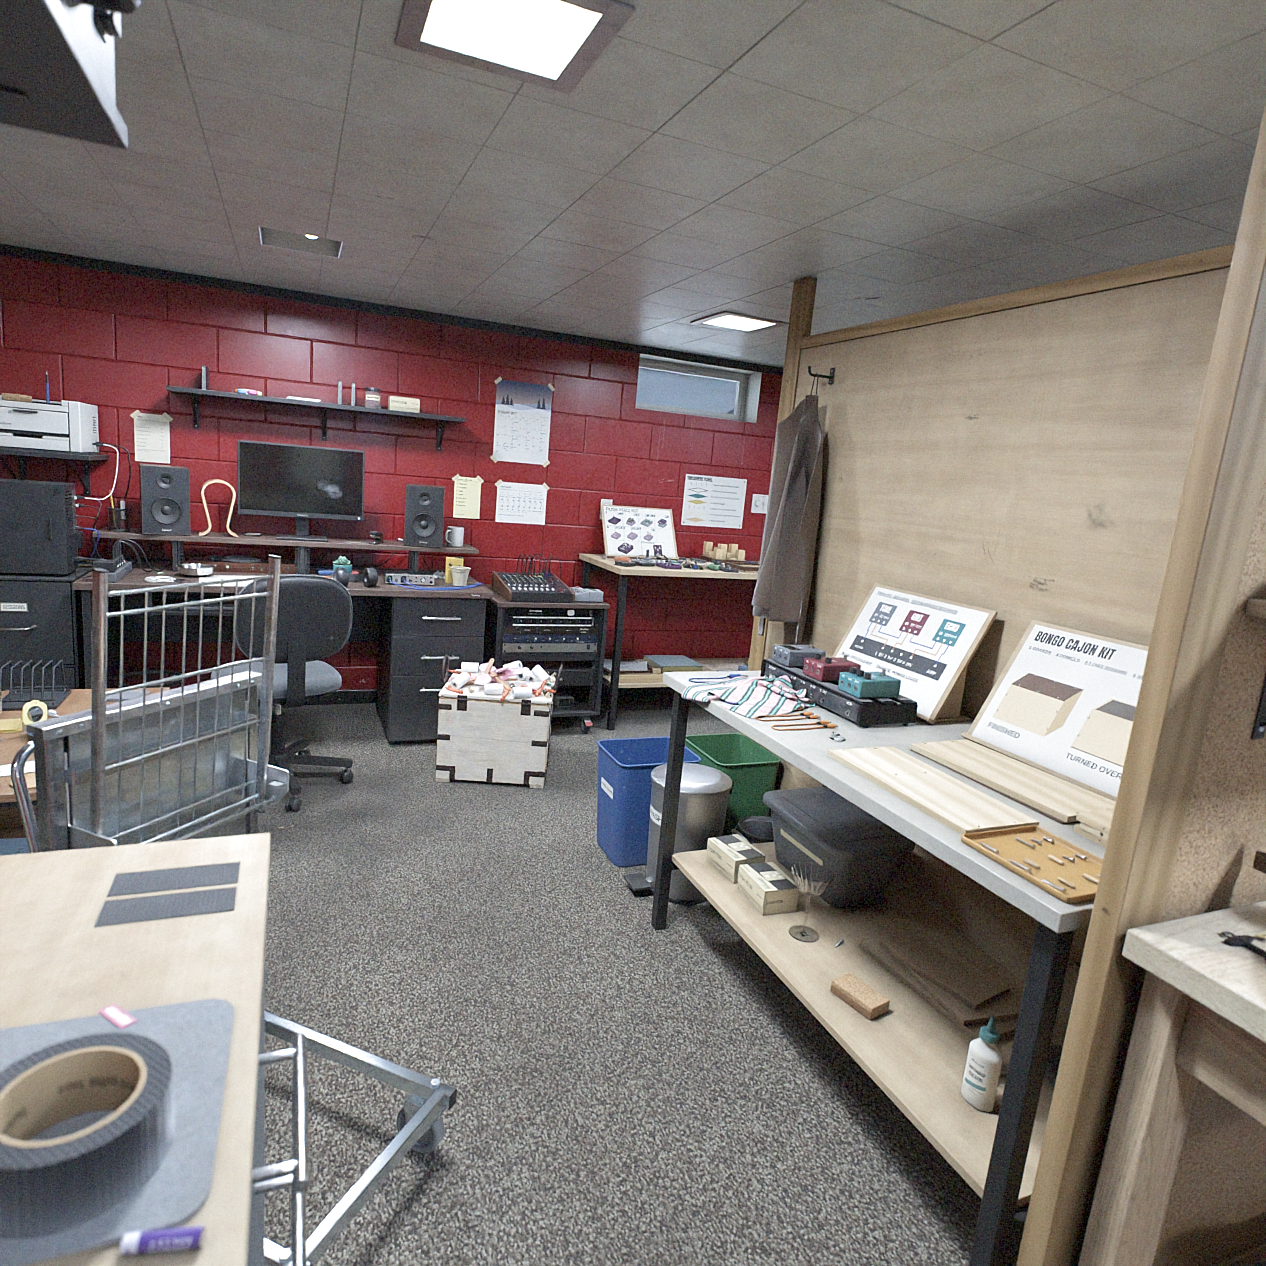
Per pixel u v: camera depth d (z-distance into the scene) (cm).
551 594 384.0
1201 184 171.4
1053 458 184.0
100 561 305.0
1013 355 194.4
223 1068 59.2
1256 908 110.2
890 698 194.3
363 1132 156.4
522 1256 134.6
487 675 335.8
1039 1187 113.2
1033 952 115.6
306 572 366.6
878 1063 153.7
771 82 144.2
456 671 340.5
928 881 219.2
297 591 277.2
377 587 350.0
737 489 485.3
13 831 232.3
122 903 79.4
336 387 389.3
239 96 169.5
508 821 299.1
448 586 370.1
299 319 377.2
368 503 406.0
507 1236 137.9
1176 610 96.2
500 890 250.0
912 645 211.3
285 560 378.5
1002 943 196.3
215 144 198.2
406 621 354.3
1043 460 186.5
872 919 206.1
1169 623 97.0
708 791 244.0
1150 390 163.3
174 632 367.8
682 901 250.7
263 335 372.9
